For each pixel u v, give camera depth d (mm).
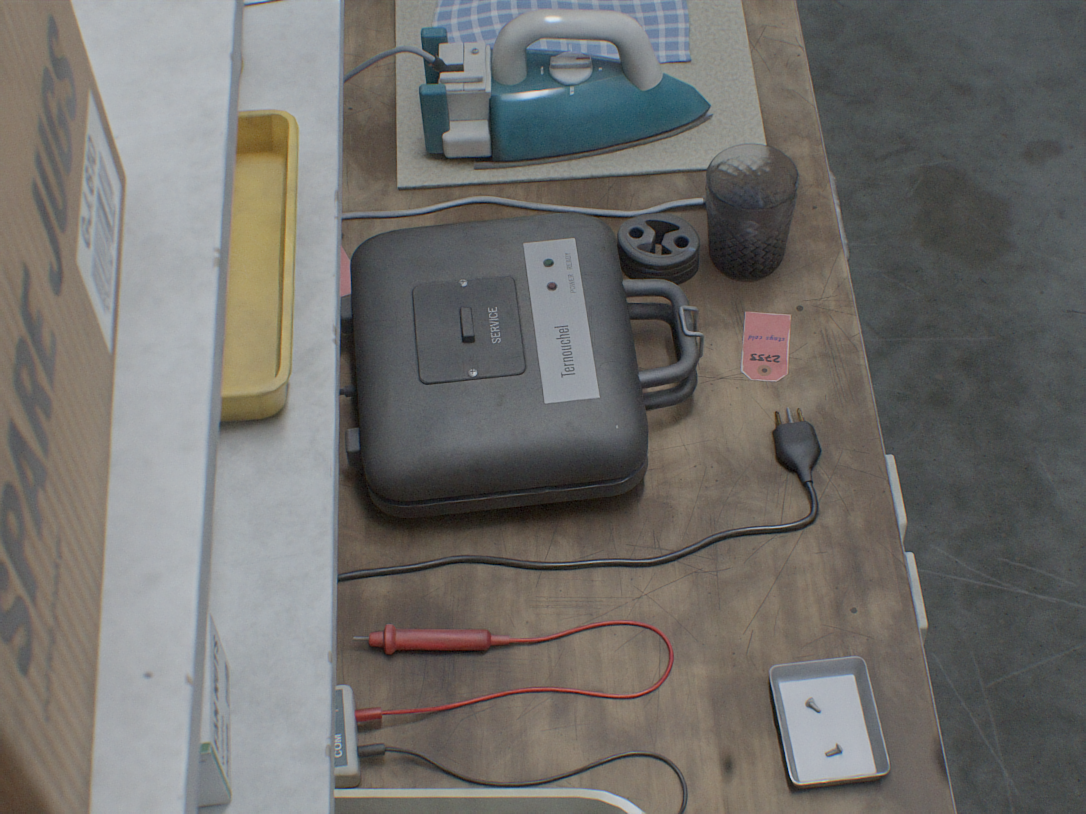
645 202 1745
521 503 1510
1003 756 2357
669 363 1633
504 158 1757
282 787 843
